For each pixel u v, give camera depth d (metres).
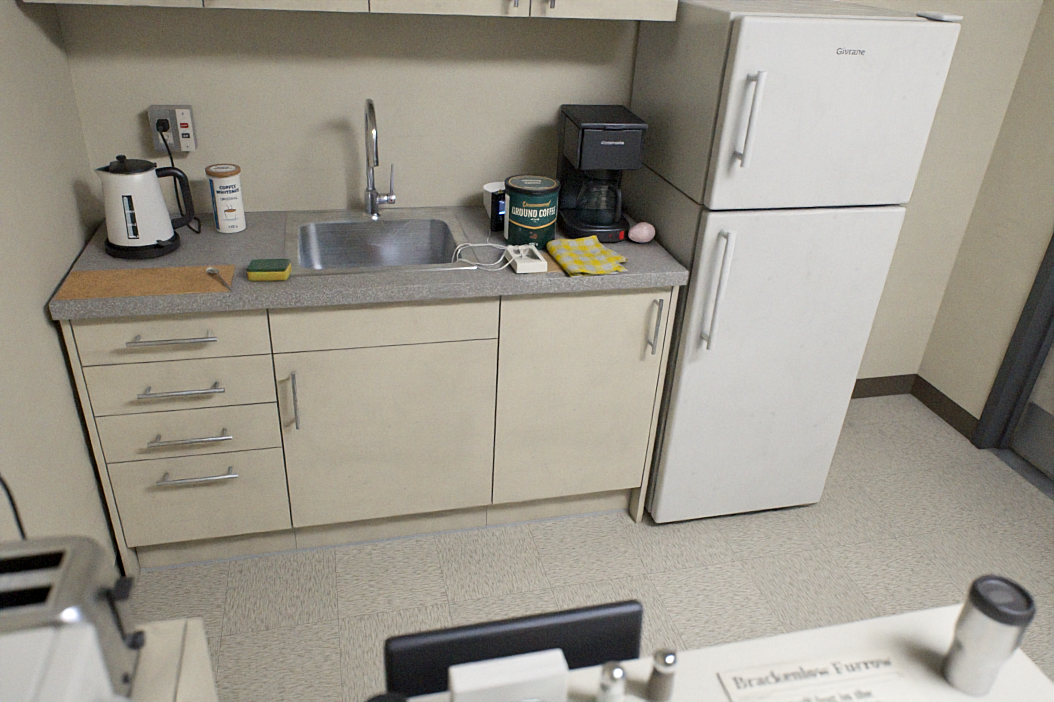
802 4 2.148
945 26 1.903
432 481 2.272
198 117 2.195
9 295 1.576
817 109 1.927
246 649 2.042
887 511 2.670
